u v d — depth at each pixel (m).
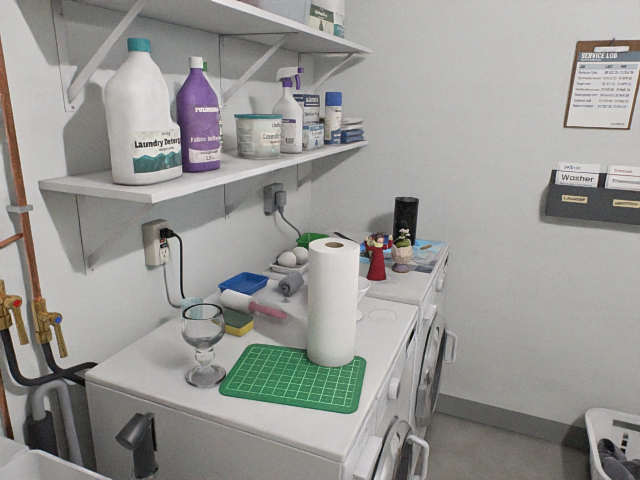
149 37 1.215
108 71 1.109
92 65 0.967
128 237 1.238
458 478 1.970
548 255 1.998
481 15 1.865
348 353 1.096
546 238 1.984
